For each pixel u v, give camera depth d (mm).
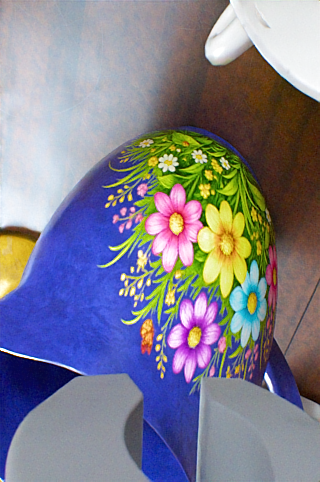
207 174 302
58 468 154
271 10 233
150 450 343
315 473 157
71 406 185
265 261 305
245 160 338
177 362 266
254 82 318
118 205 286
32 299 277
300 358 389
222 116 333
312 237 346
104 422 174
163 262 274
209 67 323
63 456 158
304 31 237
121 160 306
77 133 376
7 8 355
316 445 167
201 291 275
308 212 340
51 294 276
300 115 316
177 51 326
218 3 306
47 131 384
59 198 406
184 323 270
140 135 327
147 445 345
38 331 261
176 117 344
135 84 345
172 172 297
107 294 268
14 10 354
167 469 332
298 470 158
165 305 269
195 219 285
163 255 275
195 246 280
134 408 184
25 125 389
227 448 188
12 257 437
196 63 325
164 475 330
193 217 286
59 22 346
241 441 181
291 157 329
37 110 380
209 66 323
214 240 285
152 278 271
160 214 283
